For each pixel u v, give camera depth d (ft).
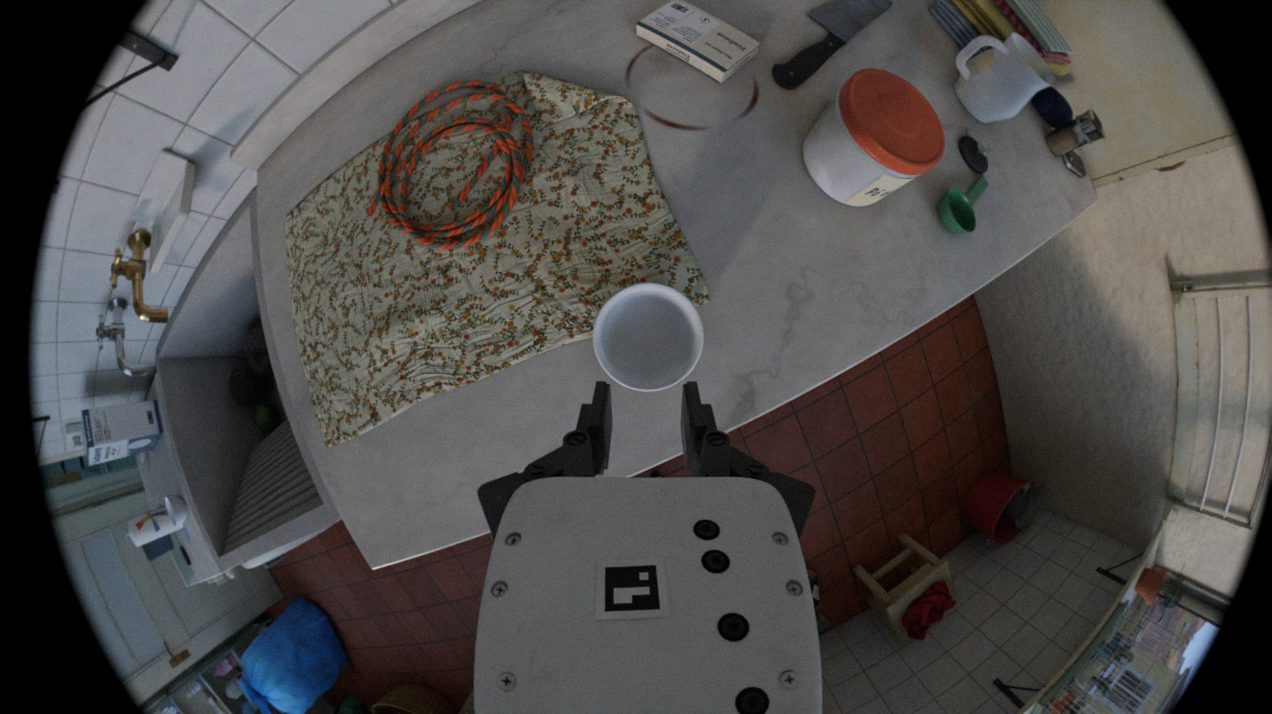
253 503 1.341
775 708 0.187
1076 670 0.881
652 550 0.322
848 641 3.734
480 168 0.950
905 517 4.066
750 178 0.991
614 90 0.972
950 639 2.767
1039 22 0.549
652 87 0.974
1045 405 3.163
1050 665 1.399
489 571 0.301
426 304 0.976
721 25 0.901
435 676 4.048
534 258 0.982
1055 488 3.112
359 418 0.991
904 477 4.042
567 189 0.970
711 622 0.255
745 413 1.015
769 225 0.997
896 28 0.973
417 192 0.970
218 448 1.488
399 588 3.977
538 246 0.979
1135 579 0.975
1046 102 0.871
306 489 1.244
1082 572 1.995
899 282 1.010
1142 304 1.389
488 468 1.007
